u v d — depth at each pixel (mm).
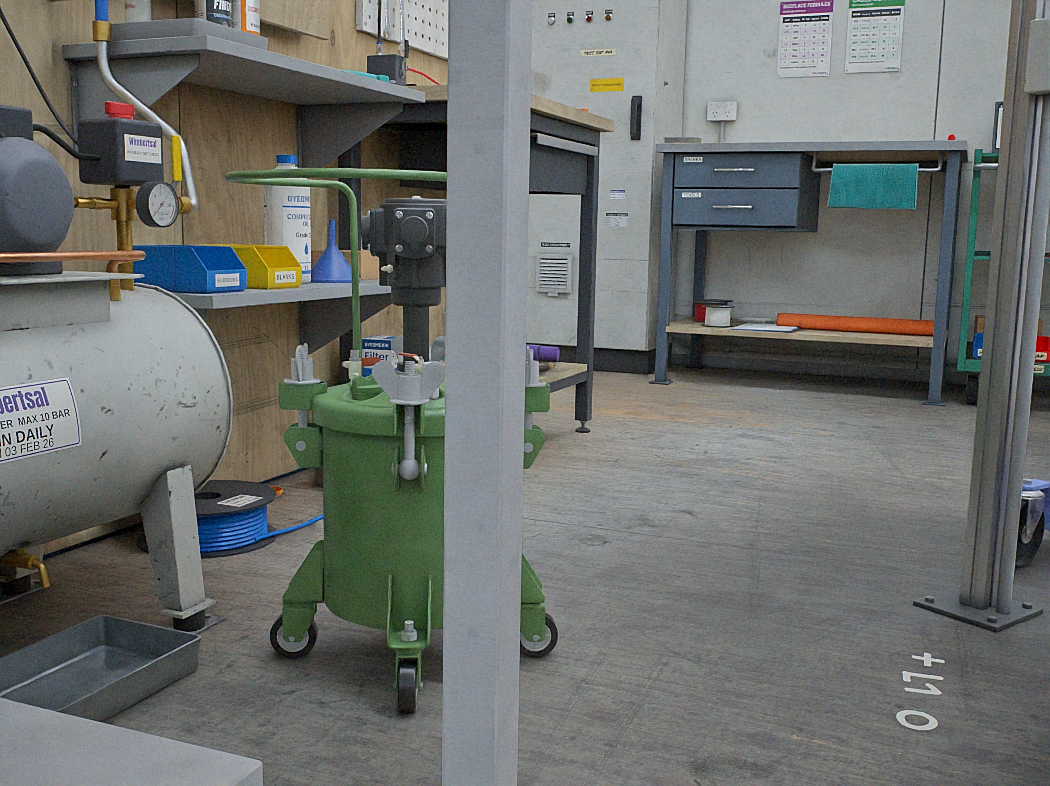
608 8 4076
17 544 1280
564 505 2210
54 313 1306
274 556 1829
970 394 3630
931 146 3506
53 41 1702
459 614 509
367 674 1355
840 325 3909
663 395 3733
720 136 4381
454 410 495
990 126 4000
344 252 2237
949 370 4176
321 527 2011
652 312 4251
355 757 1141
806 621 1572
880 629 1546
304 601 1373
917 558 1893
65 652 1361
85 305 1351
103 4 1638
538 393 1355
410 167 2593
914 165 3518
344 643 1454
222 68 1801
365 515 1275
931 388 3641
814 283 4335
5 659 1275
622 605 1625
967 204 4069
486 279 480
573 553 1882
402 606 1282
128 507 1443
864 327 3876
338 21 2440
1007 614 1595
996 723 1251
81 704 1172
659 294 3976
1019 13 1492
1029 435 3111
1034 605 1659
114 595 1620
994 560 1613
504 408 489
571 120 2635
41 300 1286
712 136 4417
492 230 475
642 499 2273
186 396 1453
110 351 1355
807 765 1144
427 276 1307
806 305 4360
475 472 495
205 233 2078
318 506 2161
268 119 2231
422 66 2818
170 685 1309
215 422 1514
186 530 1471
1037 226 1505
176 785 472
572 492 2321
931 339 3684
